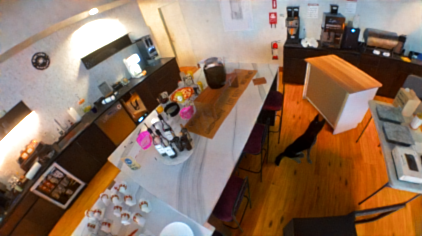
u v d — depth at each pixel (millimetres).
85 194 2196
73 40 2080
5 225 1020
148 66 3672
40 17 1202
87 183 2348
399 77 1996
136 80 3117
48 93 1915
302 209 1544
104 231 931
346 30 2132
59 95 2096
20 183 1415
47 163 1702
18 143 1548
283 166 1997
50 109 1991
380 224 1137
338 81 1752
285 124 2528
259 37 3472
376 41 1949
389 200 1262
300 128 2397
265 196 1763
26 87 1570
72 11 1545
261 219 1577
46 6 1216
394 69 1978
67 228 1730
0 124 1271
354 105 1766
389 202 1248
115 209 1005
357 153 1826
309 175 1814
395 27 1830
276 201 1688
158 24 4456
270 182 1879
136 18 3088
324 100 2225
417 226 932
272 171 1983
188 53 4939
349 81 1711
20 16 982
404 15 1604
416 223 957
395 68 1957
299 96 2982
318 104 2422
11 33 955
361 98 1694
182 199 865
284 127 2486
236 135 1153
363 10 1999
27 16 1056
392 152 1001
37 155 1590
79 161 2146
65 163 1926
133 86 2898
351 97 1654
